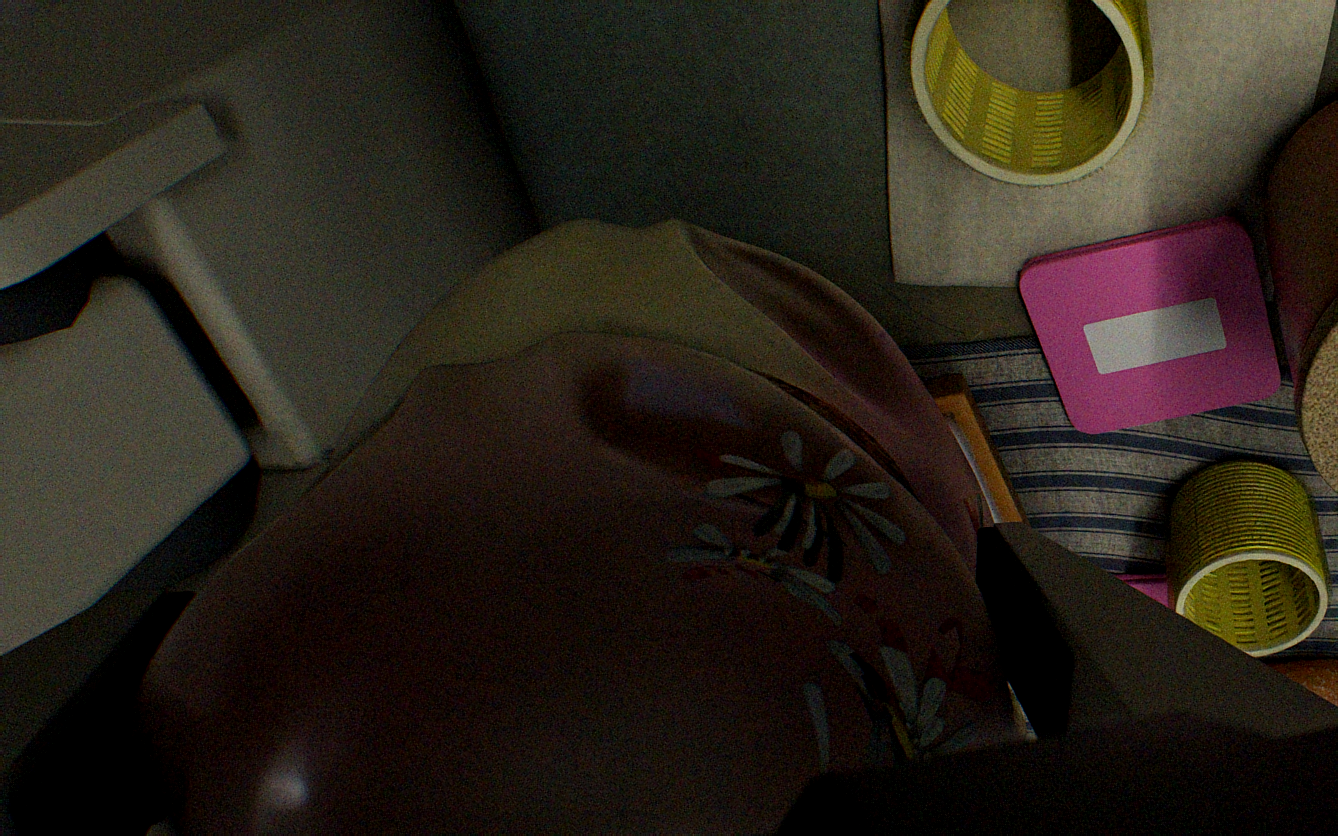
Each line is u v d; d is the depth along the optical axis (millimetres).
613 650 95
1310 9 354
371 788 92
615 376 98
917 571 108
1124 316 414
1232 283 408
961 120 323
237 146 272
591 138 365
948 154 376
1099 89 351
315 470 299
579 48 347
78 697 86
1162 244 395
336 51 306
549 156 368
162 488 251
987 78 356
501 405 93
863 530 105
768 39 349
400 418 90
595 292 121
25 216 212
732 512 97
